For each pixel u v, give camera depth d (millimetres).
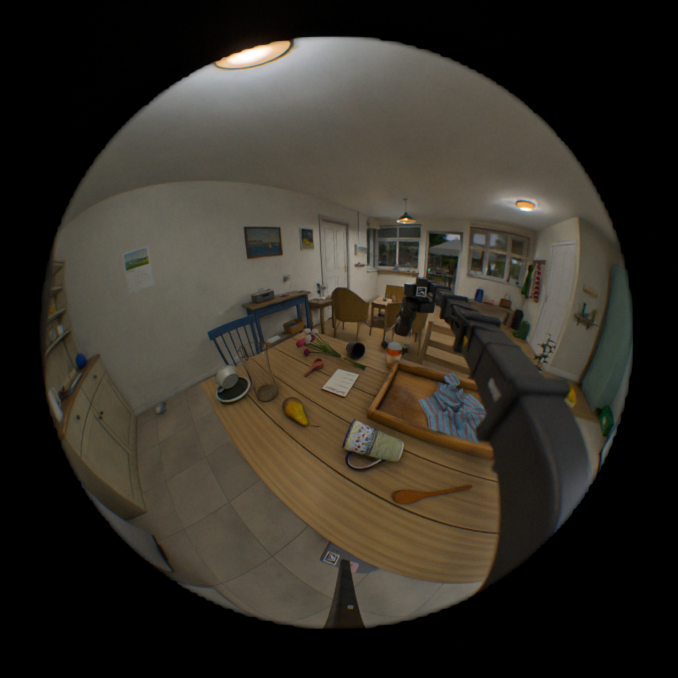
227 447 987
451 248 8710
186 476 666
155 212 806
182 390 1479
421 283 459
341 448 415
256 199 1629
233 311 1886
